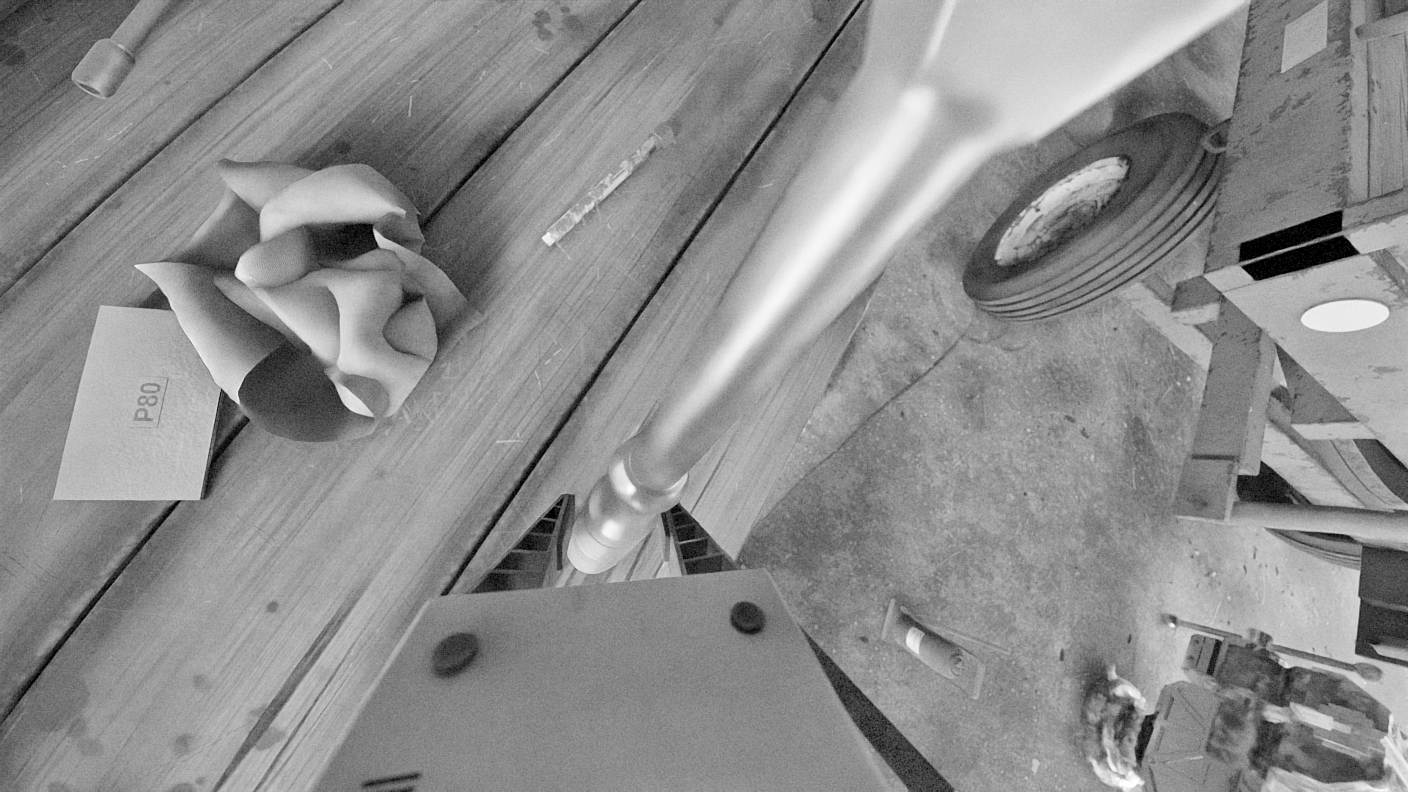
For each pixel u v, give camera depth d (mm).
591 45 299
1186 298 1114
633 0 312
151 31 212
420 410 234
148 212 216
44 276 200
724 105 316
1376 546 999
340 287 206
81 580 186
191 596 196
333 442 221
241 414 213
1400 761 857
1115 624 1377
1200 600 1491
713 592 70
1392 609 954
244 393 206
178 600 194
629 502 98
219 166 203
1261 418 861
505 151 270
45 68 213
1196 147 823
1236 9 2342
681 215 292
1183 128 871
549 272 264
